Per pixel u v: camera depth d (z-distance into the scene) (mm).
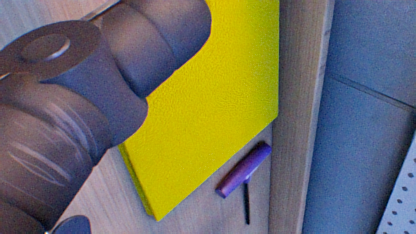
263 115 426
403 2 341
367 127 447
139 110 65
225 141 378
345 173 514
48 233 258
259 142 481
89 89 55
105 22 59
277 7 356
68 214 266
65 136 50
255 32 342
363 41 385
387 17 357
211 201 438
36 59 53
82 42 55
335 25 392
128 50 60
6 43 187
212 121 344
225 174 440
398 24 355
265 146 476
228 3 294
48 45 55
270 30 363
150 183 305
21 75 50
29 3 188
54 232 178
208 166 371
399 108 408
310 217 621
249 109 393
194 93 305
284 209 592
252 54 354
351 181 517
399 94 398
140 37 61
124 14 61
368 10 363
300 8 367
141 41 61
